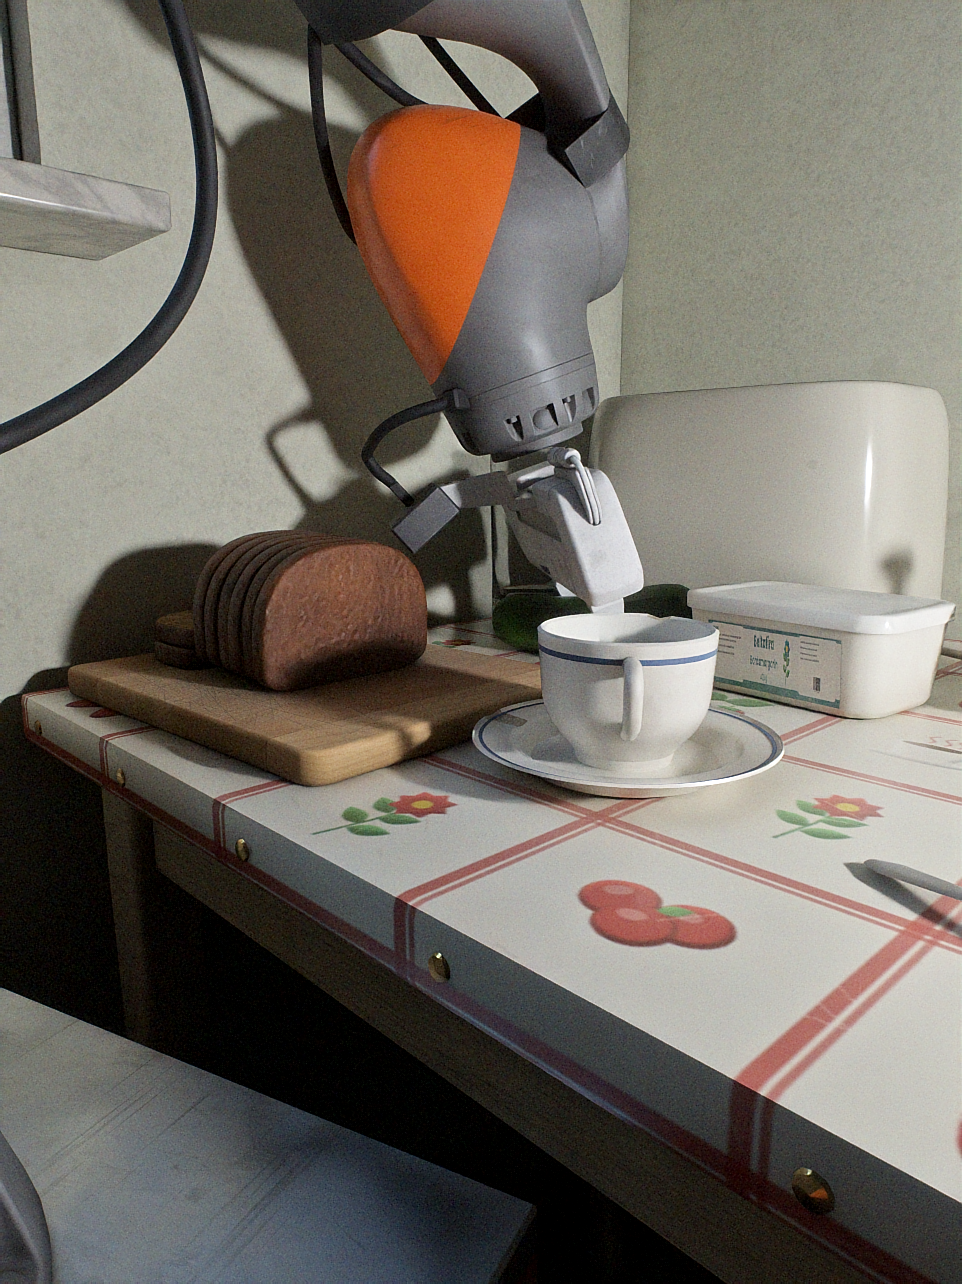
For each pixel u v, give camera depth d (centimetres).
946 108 66.6
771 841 32.2
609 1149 28.8
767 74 75.9
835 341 74.9
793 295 76.9
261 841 34.1
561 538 53.4
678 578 64.8
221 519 62.9
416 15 43.5
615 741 36.8
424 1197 28.2
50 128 52.1
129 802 43.5
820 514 57.1
